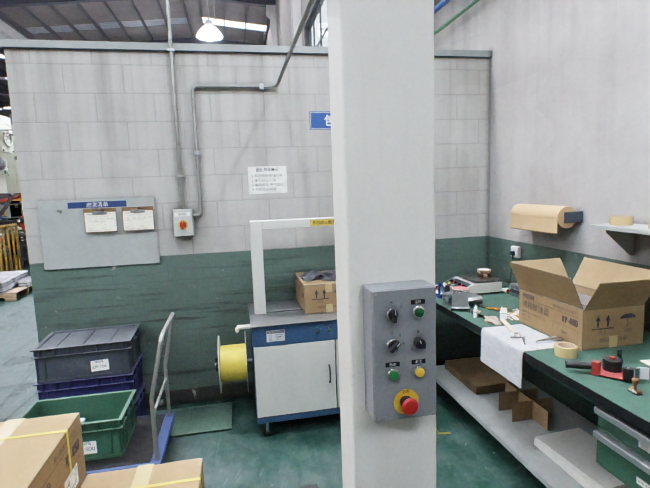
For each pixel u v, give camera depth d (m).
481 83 3.785
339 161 1.069
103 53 3.208
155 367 2.487
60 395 2.996
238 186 3.496
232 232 3.528
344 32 0.987
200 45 3.298
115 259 3.369
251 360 3.250
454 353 4.030
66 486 1.250
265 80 3.444
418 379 1.036
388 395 1.026
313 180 3.604
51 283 3.316
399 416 1.037
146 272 3.437
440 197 3.832
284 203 3.581
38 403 2.805
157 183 3.379
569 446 2.410
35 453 1.171
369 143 1.026
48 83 3.162
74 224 3.286
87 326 3.399
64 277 3.328
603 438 1.740
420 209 1.069
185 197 3.429
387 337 1.009
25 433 1.271
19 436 1.253
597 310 2.176
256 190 3.526
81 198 3.289
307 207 3.620
